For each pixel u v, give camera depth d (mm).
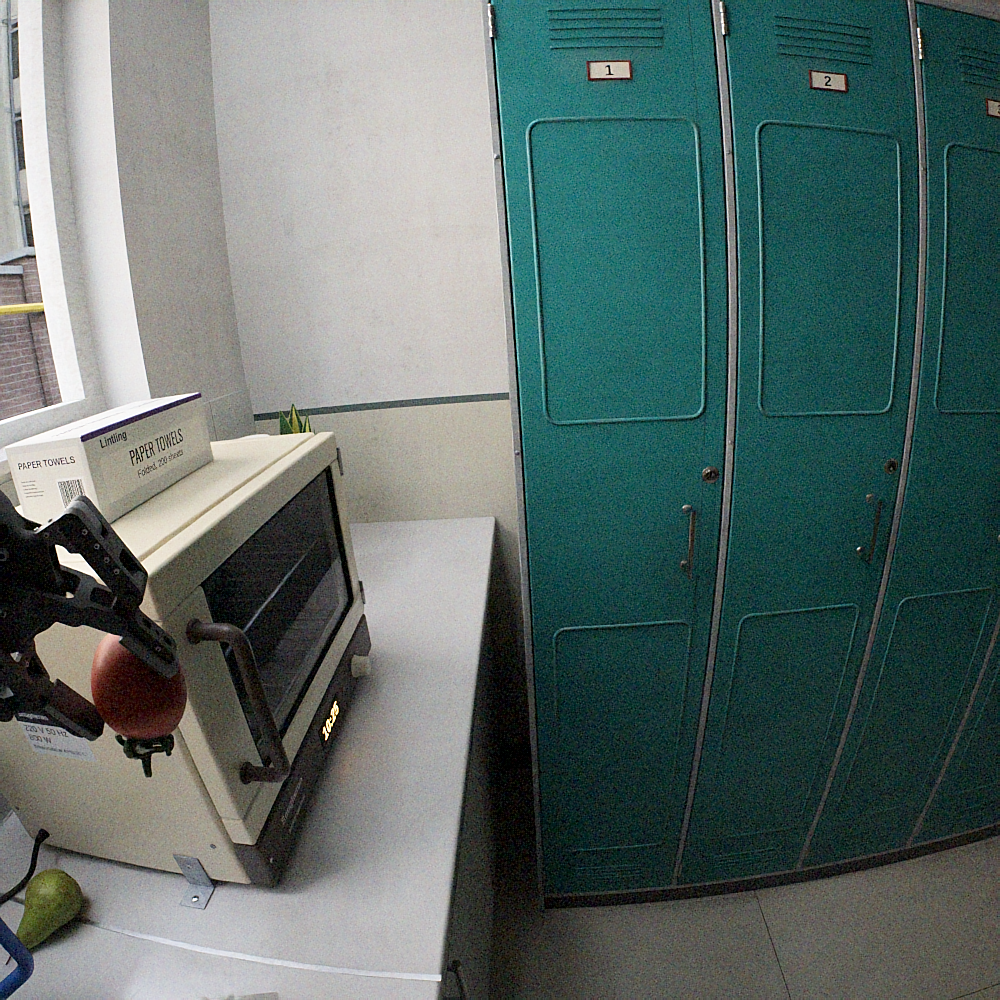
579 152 677
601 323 754
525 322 759
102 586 263
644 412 793
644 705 968
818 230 690
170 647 278
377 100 1102
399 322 1277
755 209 687
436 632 937
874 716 970
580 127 665
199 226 1095
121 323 904
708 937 1092
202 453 628
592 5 604
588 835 1096
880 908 1057
